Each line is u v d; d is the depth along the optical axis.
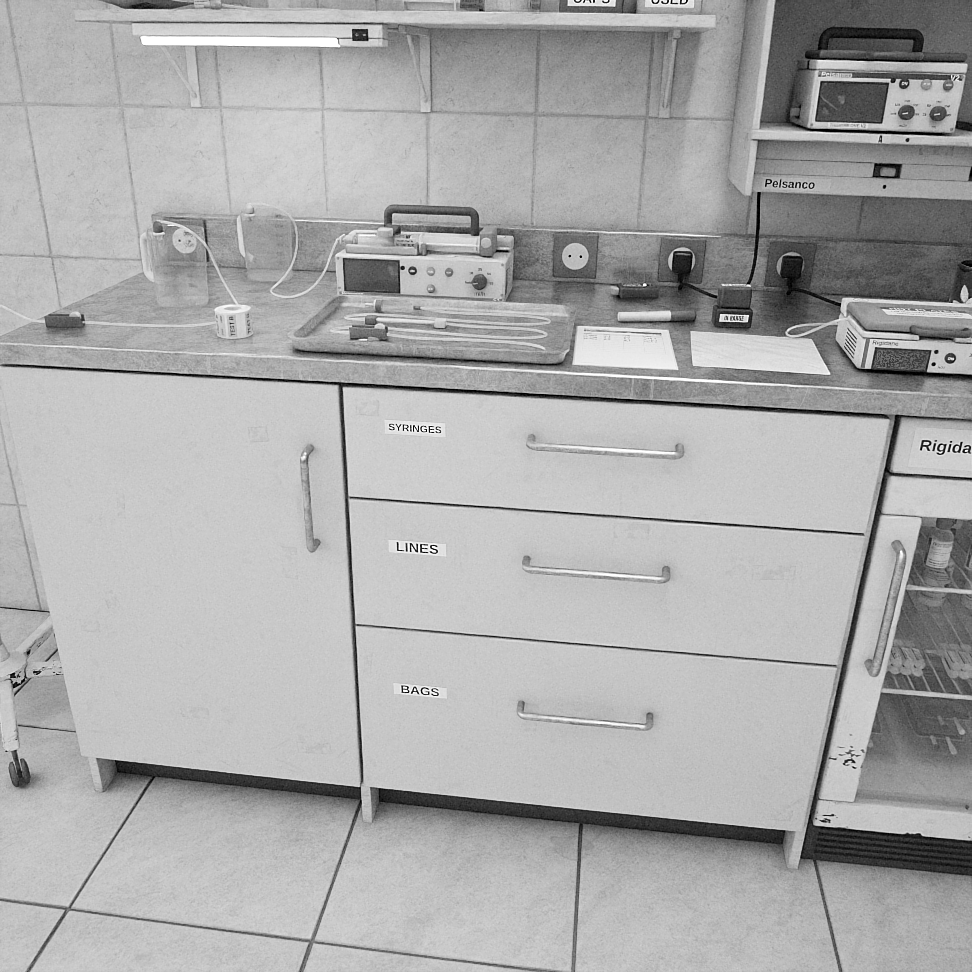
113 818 1.712
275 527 1.448
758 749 1.506
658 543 1.374
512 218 1.787
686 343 1.418
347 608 1.494
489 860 1.639
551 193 1.758
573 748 1.553
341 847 1.660
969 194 1.482
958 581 1.870
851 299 1.392
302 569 1.474
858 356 1.295
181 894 1.559
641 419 1.297
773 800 1.545
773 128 1.472
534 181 1.755
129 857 1.629
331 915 1.527
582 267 1.766
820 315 1.590
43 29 1.751
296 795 1.775
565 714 1.526
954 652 1.621
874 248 1.692
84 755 1.708
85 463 1.444
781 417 1.269
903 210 1.690
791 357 1.356
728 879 1.608
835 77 1.387
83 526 1.494
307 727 1.609
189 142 1.806
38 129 1.832
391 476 1.384
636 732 1.523
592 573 1.368
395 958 1.456
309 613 1.508
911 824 1.553
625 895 1.574
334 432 1.366
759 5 1.430
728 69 1.631
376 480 1.390
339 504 1.416
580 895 1.573
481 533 1.405
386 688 1.551
